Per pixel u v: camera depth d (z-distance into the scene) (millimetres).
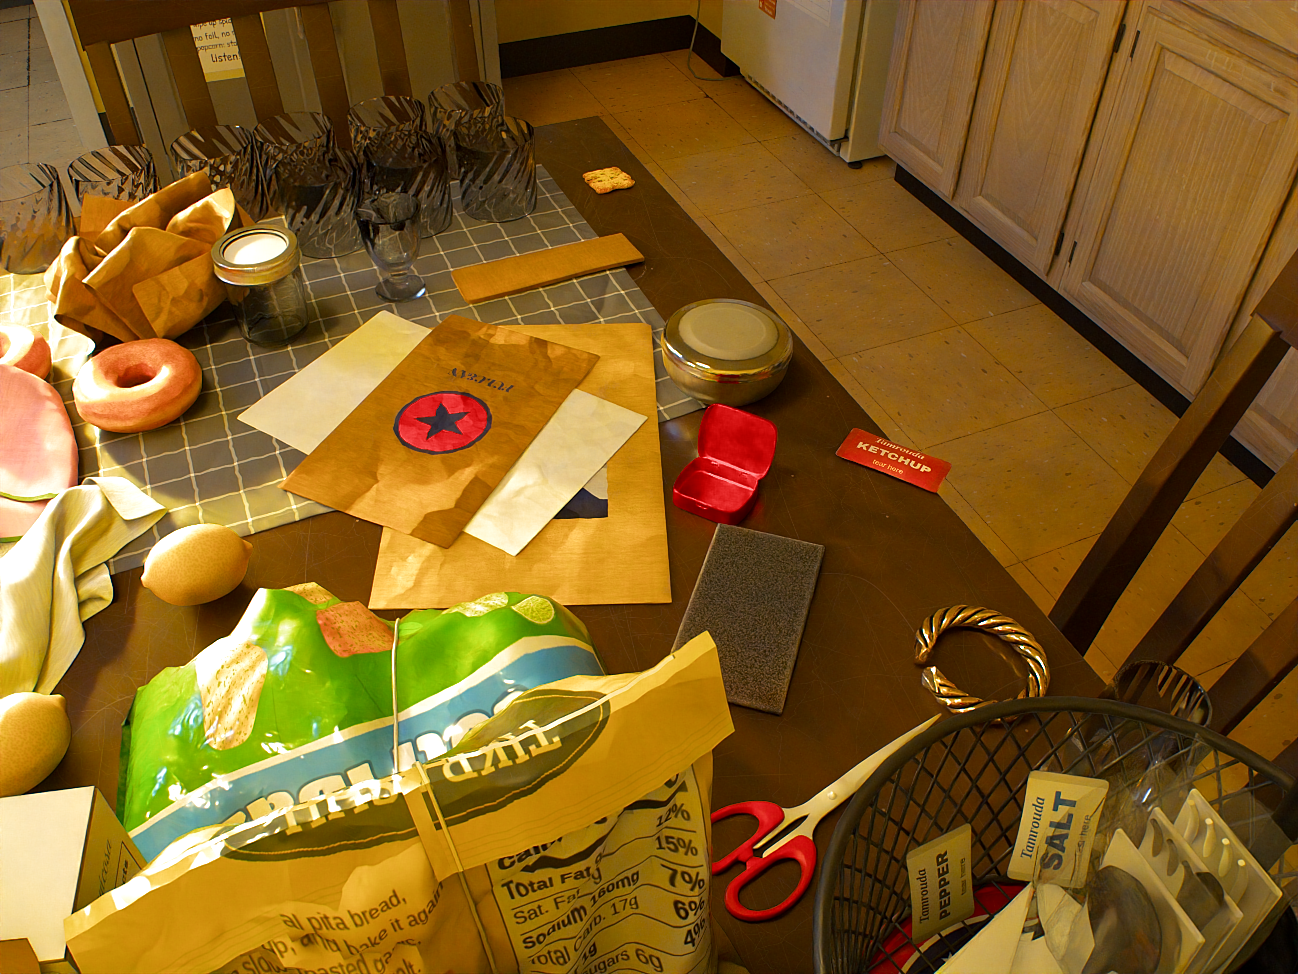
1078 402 2124
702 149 2873
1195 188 1795
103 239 970
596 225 1117
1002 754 668
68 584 736
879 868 614
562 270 1042
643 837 435
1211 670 1654
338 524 806
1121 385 2165
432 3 2320
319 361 944
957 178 2402
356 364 943
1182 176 1813
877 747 672
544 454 859
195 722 585
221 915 358
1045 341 2269
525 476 842
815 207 2658
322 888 371
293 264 917
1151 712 408
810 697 699
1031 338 2276
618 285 1035
